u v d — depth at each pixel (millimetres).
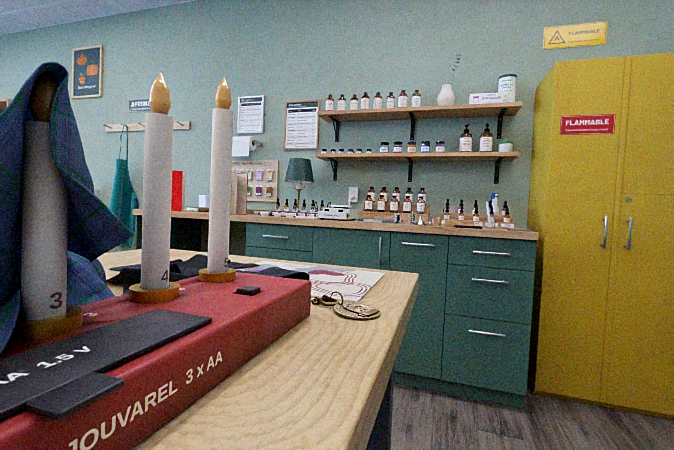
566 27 2151
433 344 1790
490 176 2307
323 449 154
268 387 204
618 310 1733
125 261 595
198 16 3010
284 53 2760
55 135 173
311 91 2695
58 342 162
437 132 2407
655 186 1676
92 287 258
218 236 319
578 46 2133
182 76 3076
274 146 2804
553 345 1825
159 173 247
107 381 129
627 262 1717
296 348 262
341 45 2612
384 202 2277
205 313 224
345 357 250
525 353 1657
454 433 1508
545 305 1833
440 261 1771
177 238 2774
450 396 1811
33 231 175
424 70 2426
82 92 3446
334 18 2625
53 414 110
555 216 1811
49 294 180
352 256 1917
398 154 2275
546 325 1833
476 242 1716
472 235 1701
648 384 1700
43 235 177
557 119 1799
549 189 1817
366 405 197
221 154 316
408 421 1579
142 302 241
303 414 179
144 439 153
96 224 191
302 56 2713
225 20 2925
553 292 1820
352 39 2584
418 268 1806
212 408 181
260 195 2813
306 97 2709
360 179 2586
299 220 1990
